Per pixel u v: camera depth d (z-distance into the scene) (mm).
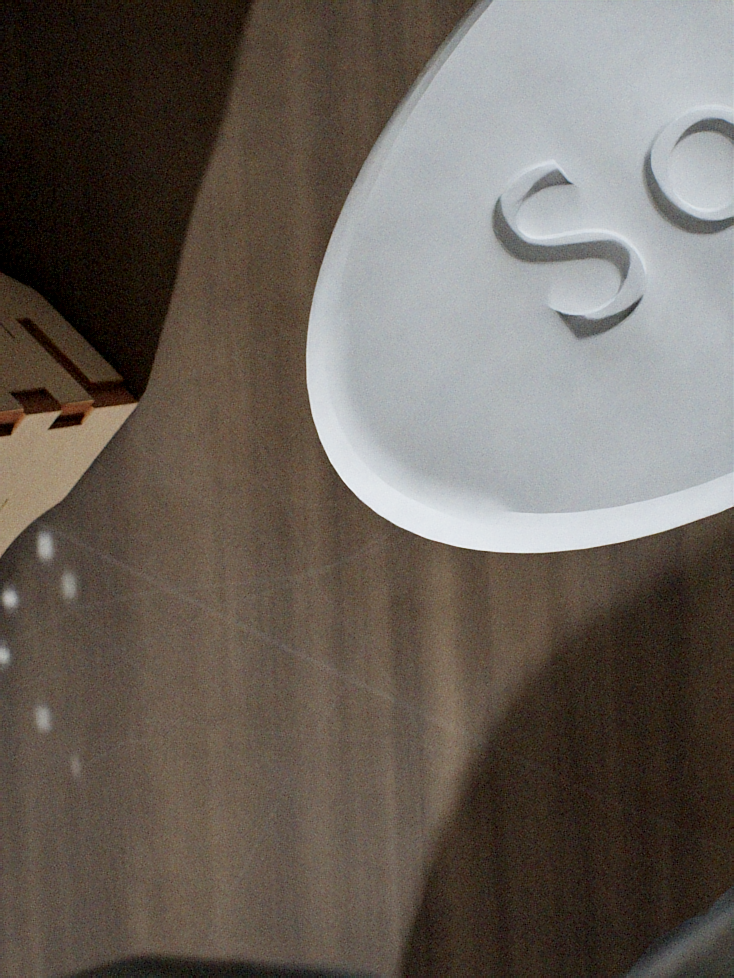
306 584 240
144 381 245
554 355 198
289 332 238
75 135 245
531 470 197
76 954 254
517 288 199
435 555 234
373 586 237
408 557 236
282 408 239
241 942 246
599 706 230
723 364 195
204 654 245
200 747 246
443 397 199
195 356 242
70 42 244
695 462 195
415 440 199
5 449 223
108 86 243
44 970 256
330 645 240
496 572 232
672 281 196
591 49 198
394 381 200
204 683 245
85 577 249
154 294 243
